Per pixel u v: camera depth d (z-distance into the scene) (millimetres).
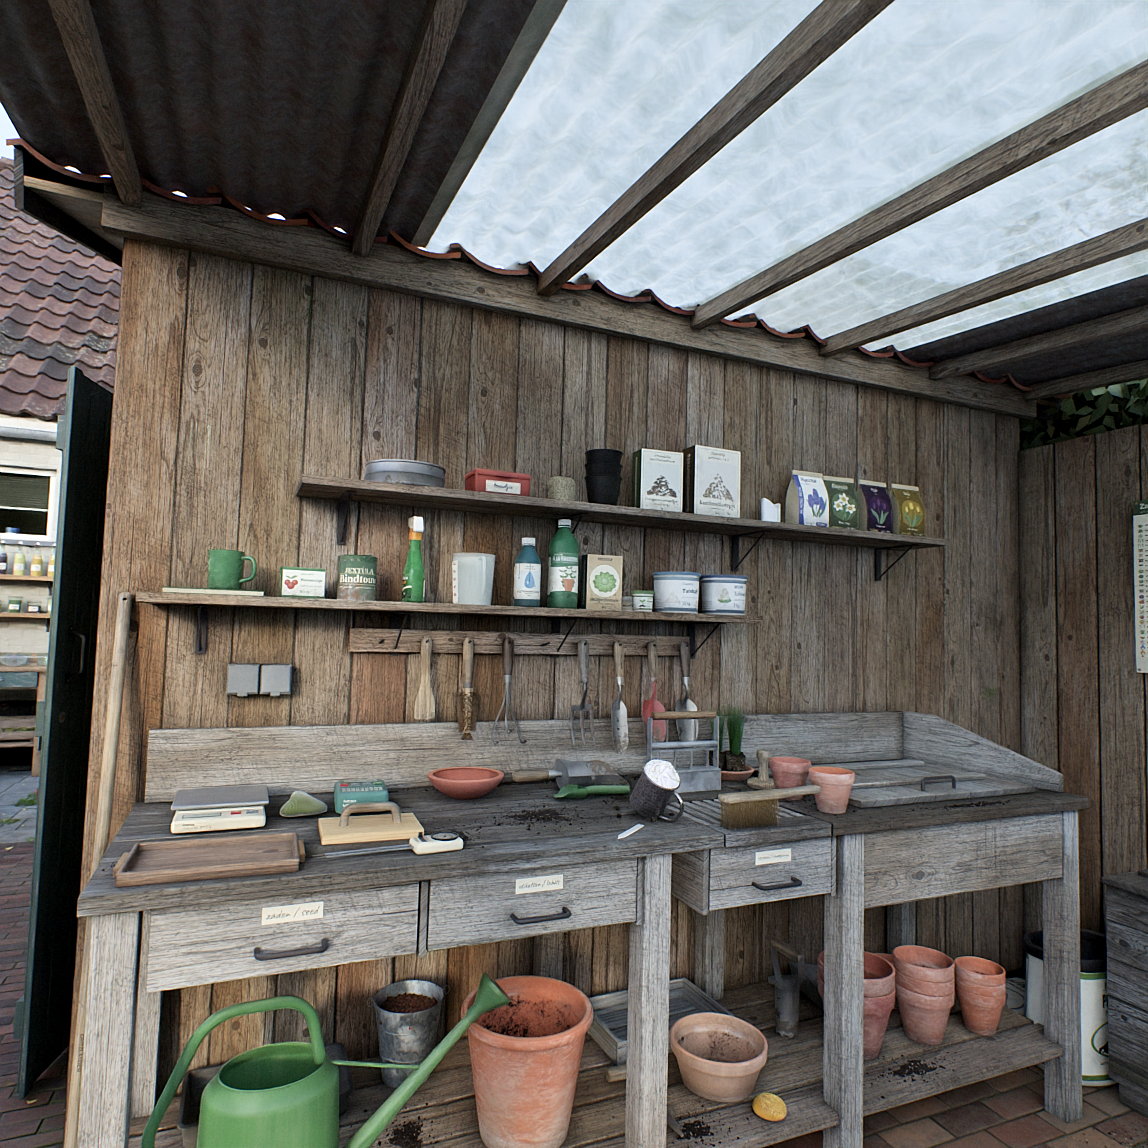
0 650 6411
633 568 2314
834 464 2656
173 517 1820
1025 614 2975
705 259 2036
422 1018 1788
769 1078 1874
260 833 1524
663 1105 1553
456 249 2083
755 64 1249
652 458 2193
